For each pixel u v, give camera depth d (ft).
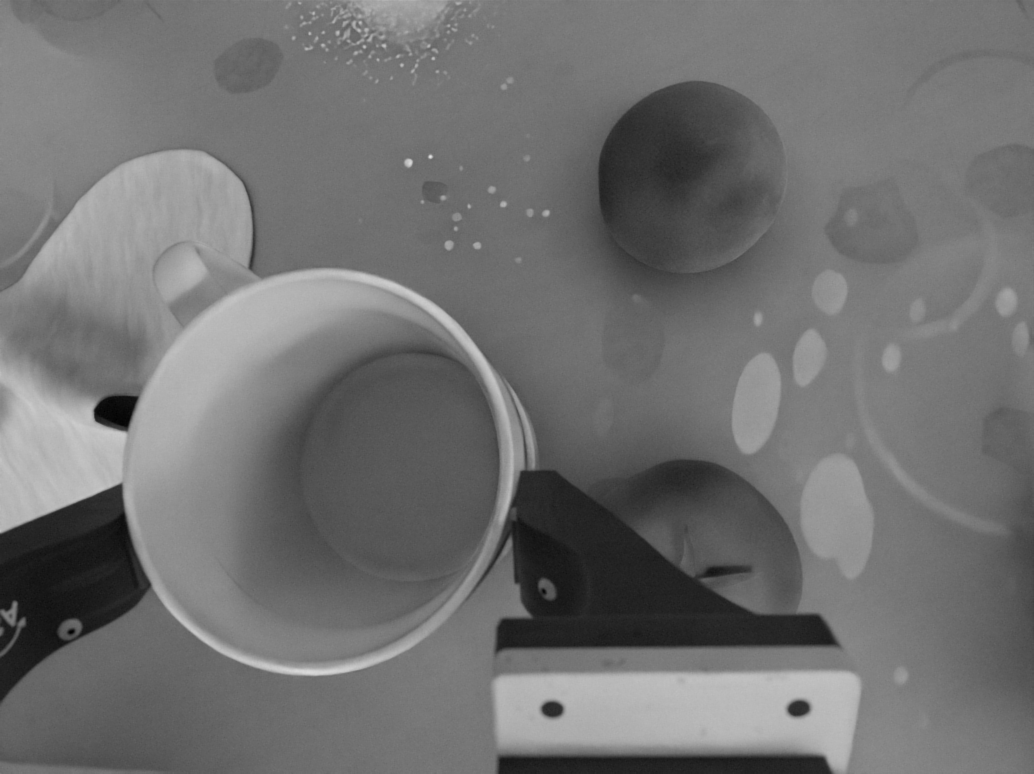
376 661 0.445
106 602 0.473
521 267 0.802
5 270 0.867
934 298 0.751
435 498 0.750
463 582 0.448
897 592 0.714
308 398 0.723
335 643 0.484
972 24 0.789
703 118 0.634
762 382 0.757
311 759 0.748
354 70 0.858
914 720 0.696
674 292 0.780
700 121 0.633
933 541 0.717
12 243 0.871
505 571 0.756
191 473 0.540
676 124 0.638
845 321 0.757
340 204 0.835
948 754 0.689
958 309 0.747
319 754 0.748
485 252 0.808
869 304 0.757
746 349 0.763
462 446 0.755
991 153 0.767
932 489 0.725
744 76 0.807
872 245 0.766
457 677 0.745
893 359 0.747
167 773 0.761
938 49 0.789
